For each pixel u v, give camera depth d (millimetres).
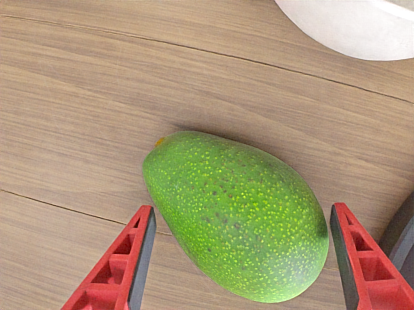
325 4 153
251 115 231
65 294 236
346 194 231
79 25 232
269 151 231
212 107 231
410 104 229
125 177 233
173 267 234
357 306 146
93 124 233
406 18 139
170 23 231
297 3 164
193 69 231
